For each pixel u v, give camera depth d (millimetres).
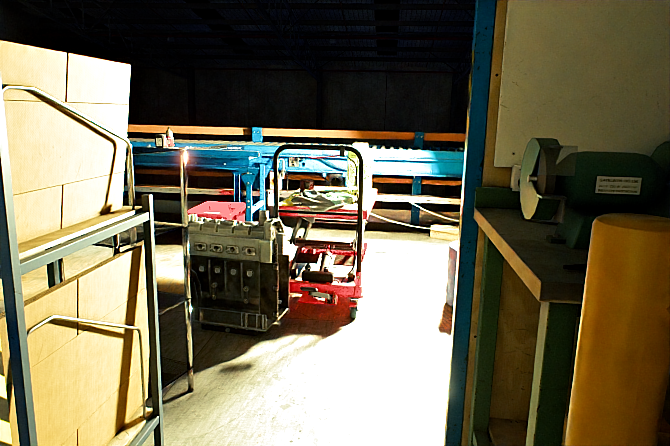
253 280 2711
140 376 1790
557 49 1467
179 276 3755
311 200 3082
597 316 486
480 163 1567
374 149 4868
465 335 1678
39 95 1170
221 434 1940
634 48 1446
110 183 1540
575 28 1452
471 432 1625
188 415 2055
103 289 1470
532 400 994
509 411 1714
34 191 1208
